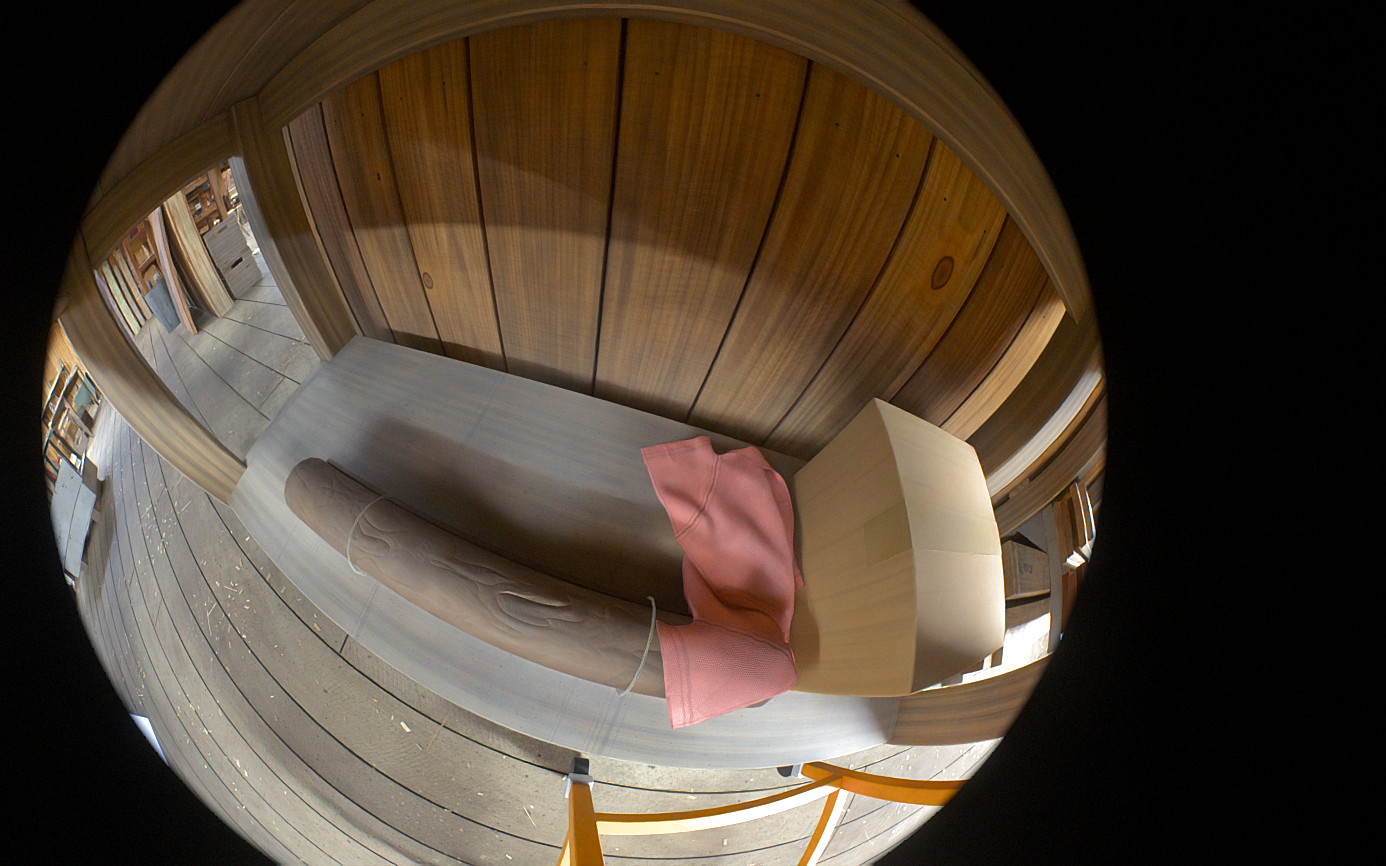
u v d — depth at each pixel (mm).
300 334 974
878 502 208
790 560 303
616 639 220
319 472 304
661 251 353
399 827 168
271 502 348
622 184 301
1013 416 135
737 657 202
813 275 291
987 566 108
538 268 433
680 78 181
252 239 2677
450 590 240
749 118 190
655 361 497
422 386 498
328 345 528
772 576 297
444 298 539
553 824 232
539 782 294
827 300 304
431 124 278
